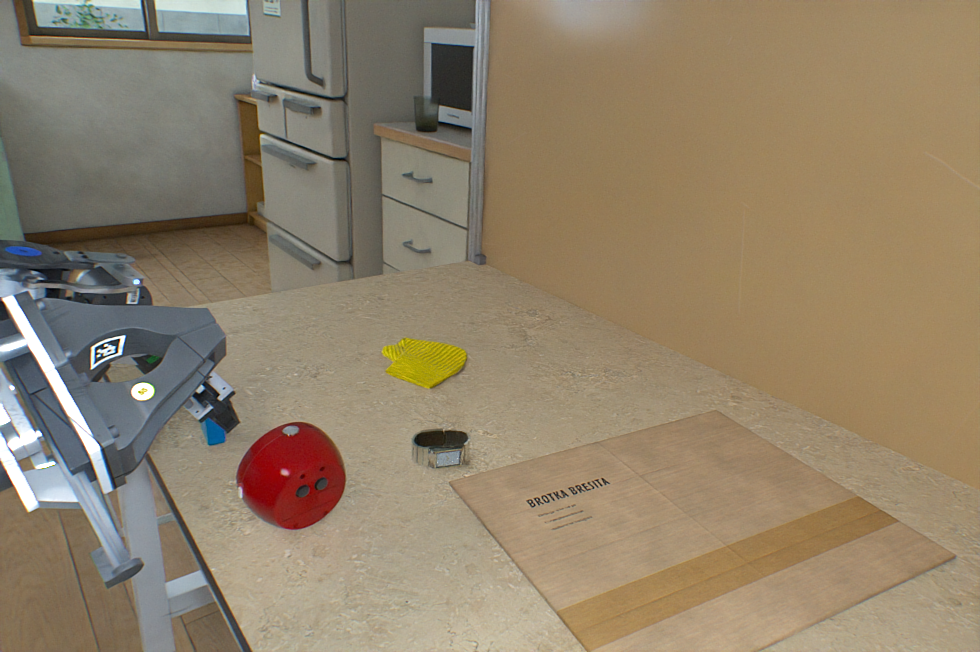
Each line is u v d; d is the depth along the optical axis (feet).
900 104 2.687
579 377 3.438
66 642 4.978
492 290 4.527
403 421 2.986
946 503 2.625
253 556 2.205
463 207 6.945
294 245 9.284
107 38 12.928
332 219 8.200
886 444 2.964
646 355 3.708
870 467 2.822
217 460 2.670
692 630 1.990
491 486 2.566
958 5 2.488
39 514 6.203
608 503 2.504
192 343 1.149
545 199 4.388
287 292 4.335
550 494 2.537
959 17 2.492
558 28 4.034
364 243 8.460
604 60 3.804
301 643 1.908
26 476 0.996
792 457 2.836
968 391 2.681
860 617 2.086
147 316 1.151
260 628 1.950
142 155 13.630
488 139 4.739
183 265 12.428
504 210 4.740
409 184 7.685
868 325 2.931
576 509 2.464
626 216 3.878
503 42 4.437
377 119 8.059
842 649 1.974
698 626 2.004
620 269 3.987
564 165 4.197
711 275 3.502
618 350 3.751
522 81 4.360
